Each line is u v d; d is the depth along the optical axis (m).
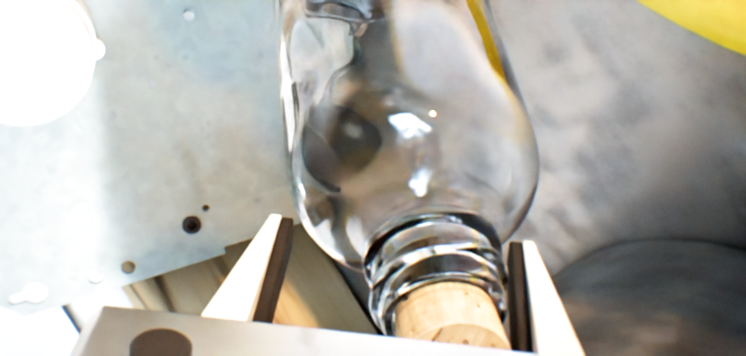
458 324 0.163
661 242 0.329
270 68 0.381
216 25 0.374
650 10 0.300
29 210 0.389
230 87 0.381
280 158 0.392
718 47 0.291
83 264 0.398
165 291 0.419
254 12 0.374
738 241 0.315
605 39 0.314
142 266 0.400
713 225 0.318
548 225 0.363
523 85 0.343
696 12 0.230
